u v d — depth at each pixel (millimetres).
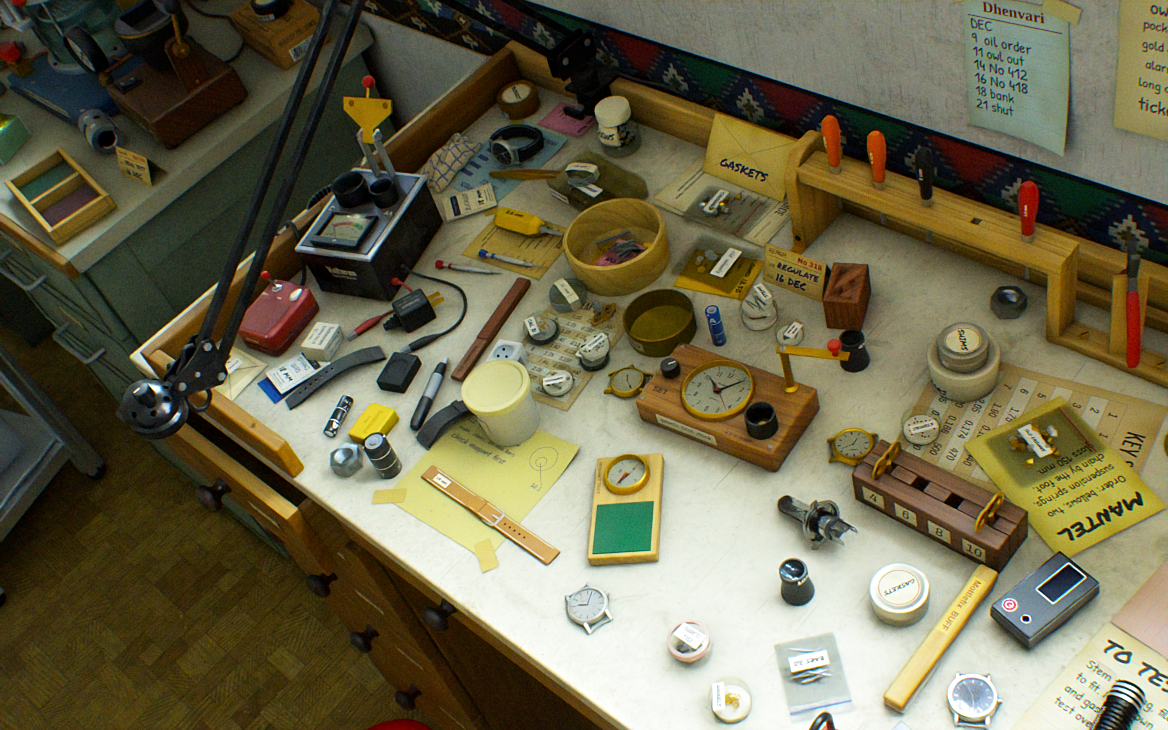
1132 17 1062
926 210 1251
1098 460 1152
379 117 1500
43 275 2002
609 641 1157
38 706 2429
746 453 1235
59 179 1933
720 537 1200
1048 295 1205
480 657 1733
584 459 1300
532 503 1279
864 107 1366
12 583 2651
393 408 1413
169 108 1886
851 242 1405
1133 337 1141
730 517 1212
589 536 1237
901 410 1243
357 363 1452
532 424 1329
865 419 1247
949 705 1035
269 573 2501
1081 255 1253
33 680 2473
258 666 2365
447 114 1678
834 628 1111
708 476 1249
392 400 1421
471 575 1242
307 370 1476
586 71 1591
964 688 1036
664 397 1285
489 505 1283
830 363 1303
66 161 1956
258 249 1351
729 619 1142
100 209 1846
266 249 1351
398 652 1816
